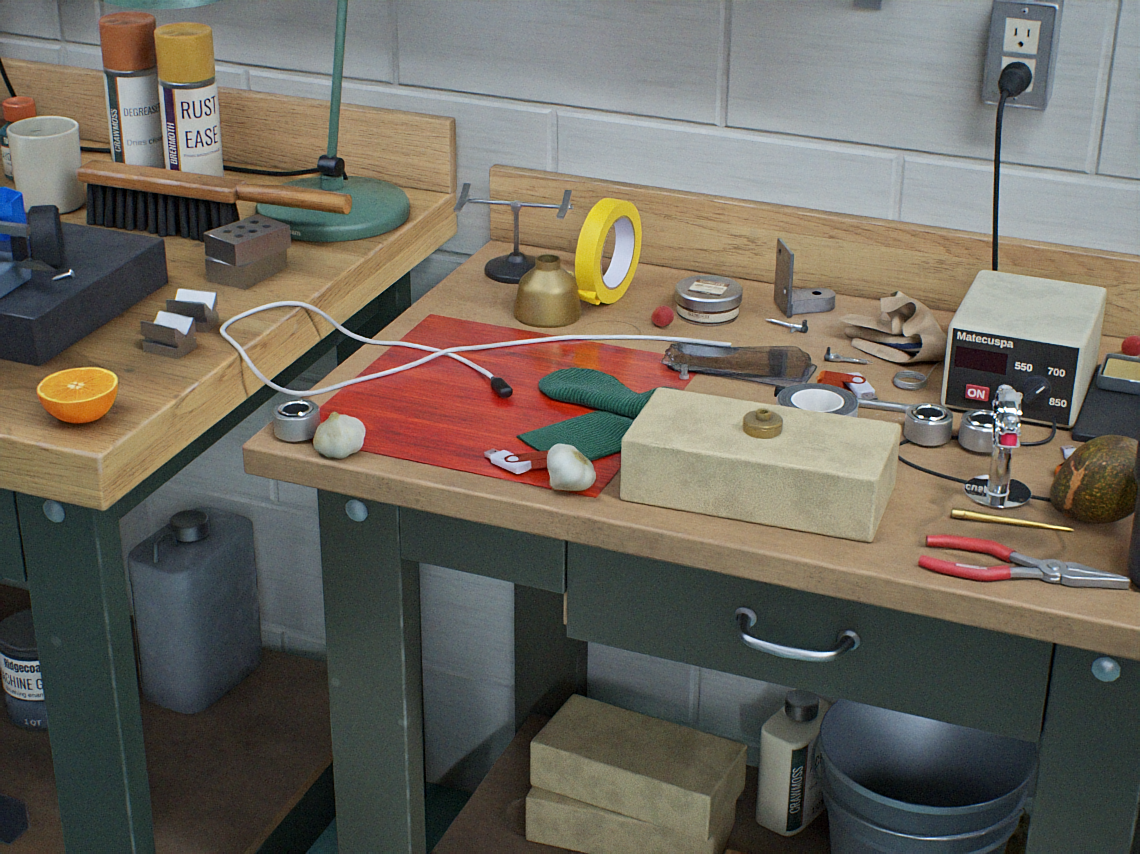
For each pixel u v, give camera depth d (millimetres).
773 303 2132
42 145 2174
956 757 2174
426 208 2249
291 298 2006
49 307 1852
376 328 2354
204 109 2209
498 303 2126
